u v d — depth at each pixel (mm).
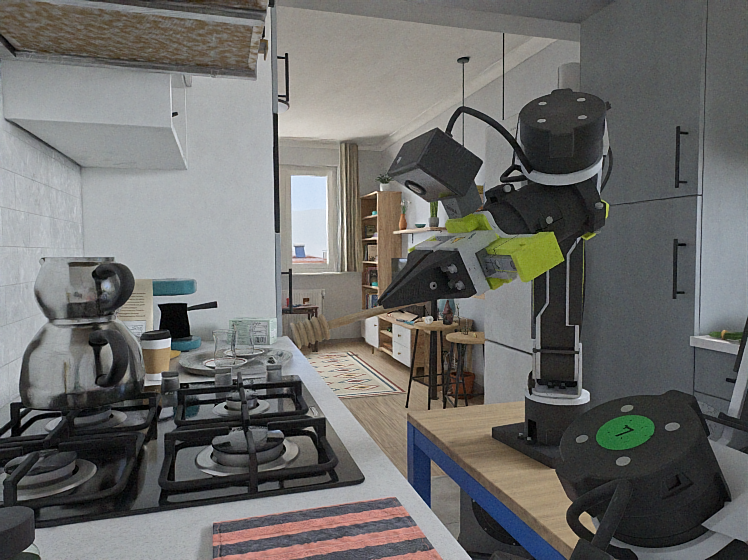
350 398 4307
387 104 5093
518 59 3776
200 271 1721
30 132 1203
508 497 647
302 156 6709
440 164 385
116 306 819
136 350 880
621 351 2064
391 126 5984
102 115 1085
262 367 1244
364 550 498
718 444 267
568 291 742
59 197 1381
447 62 3979
